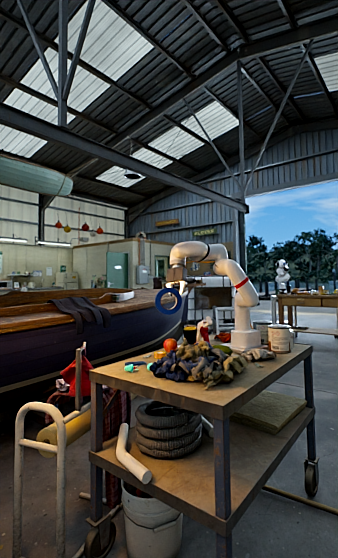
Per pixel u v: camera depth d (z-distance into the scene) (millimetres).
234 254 10835
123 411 1438
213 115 8827
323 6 5322
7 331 1552
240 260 11173
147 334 2658
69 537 1326
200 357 1104
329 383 3172
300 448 1980
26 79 6520
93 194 12553
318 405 2635
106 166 10569
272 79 7476
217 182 11664
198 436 1232
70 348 1913
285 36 5876
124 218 14459
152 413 1368
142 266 10014
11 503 1536
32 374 1779
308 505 1475
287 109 9154
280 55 6773
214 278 6023
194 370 1063
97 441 1223
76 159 9855
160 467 1114
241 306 1581
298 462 1831
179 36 6171
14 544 1201
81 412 1258
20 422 1235
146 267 10161
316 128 9425
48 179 7669
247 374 1164
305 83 7723
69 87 3011
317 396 2834
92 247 11189
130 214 14290
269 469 1107
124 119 8327
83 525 1389
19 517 1213
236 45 6594
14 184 7344
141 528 1170
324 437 2110
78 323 1801
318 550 1240
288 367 1324
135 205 14096
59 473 1145
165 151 10280
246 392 996
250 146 10899
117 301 2407
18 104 7160
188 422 1211
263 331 1654
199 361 1097
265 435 1326
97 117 8064
